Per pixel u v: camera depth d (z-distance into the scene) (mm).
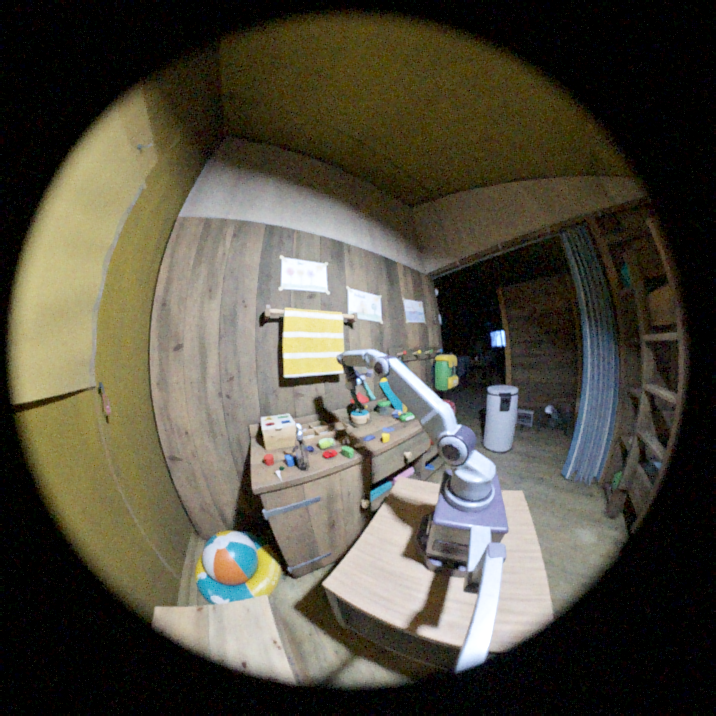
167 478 468
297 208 1021
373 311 1240
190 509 482
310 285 992
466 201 1168
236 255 762
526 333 1608
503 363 7871
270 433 637
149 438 438
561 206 474
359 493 587
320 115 600
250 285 806
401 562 236
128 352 382
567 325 1113
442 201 1410
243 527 611
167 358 563
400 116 541
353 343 1129
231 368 737
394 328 1348
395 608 114
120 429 275
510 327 1806
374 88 346
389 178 1354
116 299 294
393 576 199
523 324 1638
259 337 823
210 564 252
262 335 832
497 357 4694
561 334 1190
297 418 874
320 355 890
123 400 325
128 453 279
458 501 241
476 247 1219
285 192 962
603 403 390
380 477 651
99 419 189
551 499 443
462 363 5543
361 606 128
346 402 1068
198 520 486
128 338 382
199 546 402
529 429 1367
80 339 141
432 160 912
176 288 591
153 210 362
